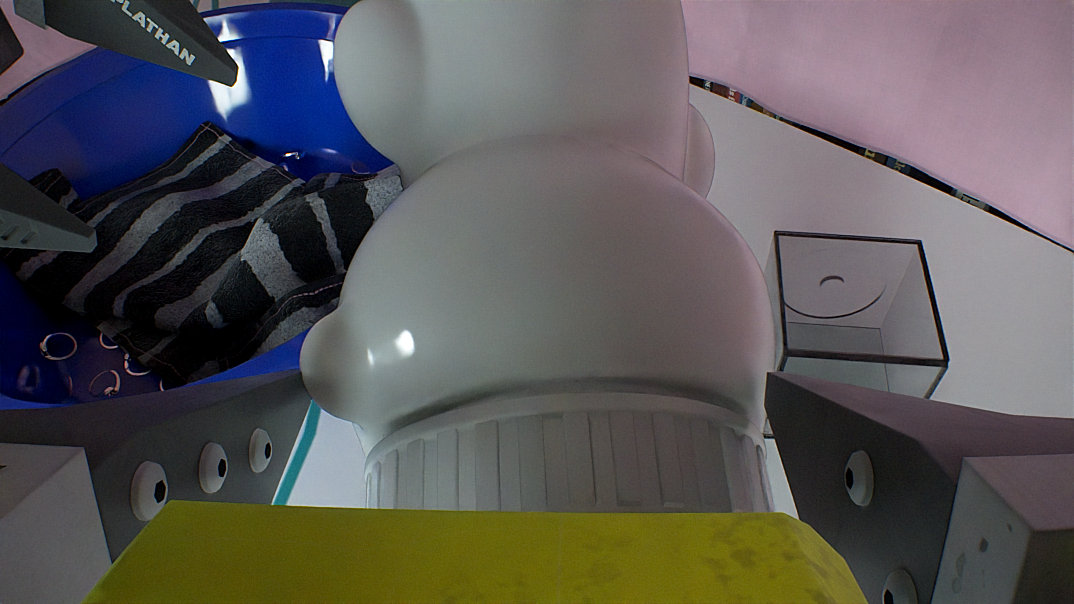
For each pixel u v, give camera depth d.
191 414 0.086
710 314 0.117
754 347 0.123
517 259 0.113
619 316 0.111
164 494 0.076
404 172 0.160
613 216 0.117
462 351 0.112
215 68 0.196
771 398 0.120
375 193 0.468
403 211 0.128
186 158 0.568
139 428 0.075
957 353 0.429
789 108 0.566
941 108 0.488
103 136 0.541
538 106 0.144
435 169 0.137
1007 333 0.435
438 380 0.114
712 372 0.115
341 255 0.468
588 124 0.144
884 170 0.531
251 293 0.426
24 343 0.454
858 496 0.081
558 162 0.126
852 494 0.082
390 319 0.120
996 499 0.056
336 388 0.122
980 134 0.477
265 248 0.436
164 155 0.570
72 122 0.524
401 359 0.118
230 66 0.195
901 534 0.072
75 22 0.199
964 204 0.504
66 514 0.062
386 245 0.126
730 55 0.583
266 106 0.573
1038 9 0.404
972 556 0.059
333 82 0.550
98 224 0.513
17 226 0.157
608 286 0.112
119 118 0.545
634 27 0.158
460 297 0.114
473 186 0.123
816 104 0.549
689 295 0.116
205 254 0.485
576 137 0.140
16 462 0.062
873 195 0.516
